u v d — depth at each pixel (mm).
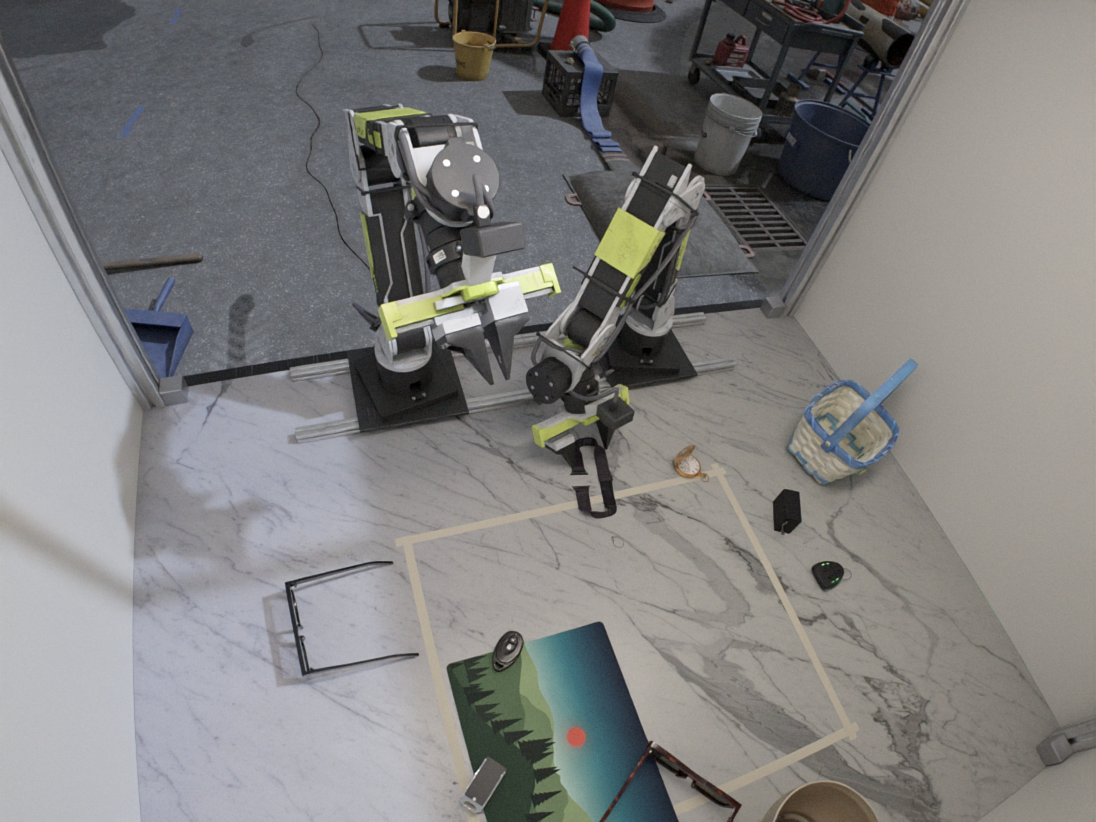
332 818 659
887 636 926
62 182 629
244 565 826
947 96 884
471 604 854
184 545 824
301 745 702
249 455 931
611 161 3108
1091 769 695
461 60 3414
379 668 778
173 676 717
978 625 962
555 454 1033
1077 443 800
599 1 4820
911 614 956
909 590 984
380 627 811
